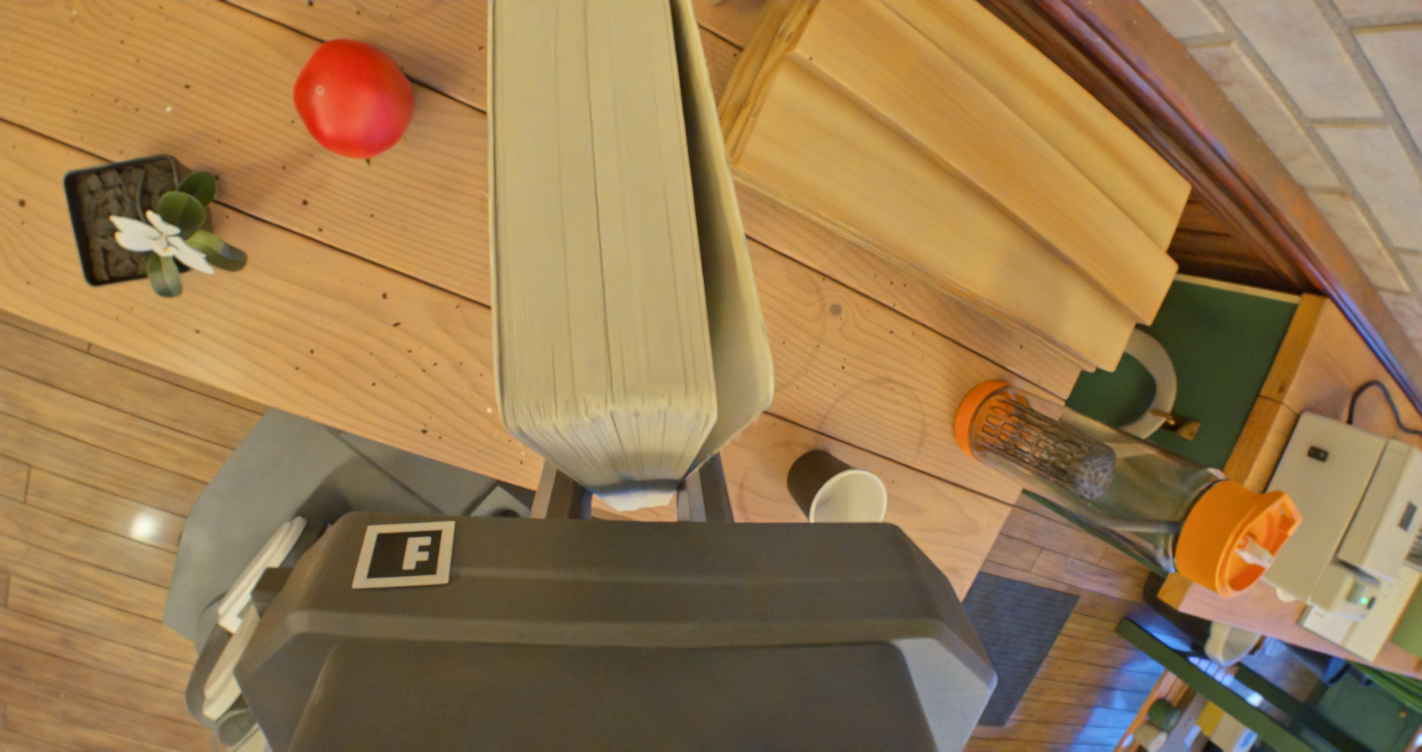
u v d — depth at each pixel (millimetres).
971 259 452
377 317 407
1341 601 532
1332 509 559
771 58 393
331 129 318
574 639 88
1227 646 1874
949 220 438
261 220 372
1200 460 672
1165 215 501
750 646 90
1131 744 1992
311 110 313
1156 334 769
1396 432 725
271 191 368
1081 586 1963
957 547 609
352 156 341
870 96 382
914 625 93
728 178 61
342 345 404
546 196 60
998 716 2010
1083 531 1892
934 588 104
